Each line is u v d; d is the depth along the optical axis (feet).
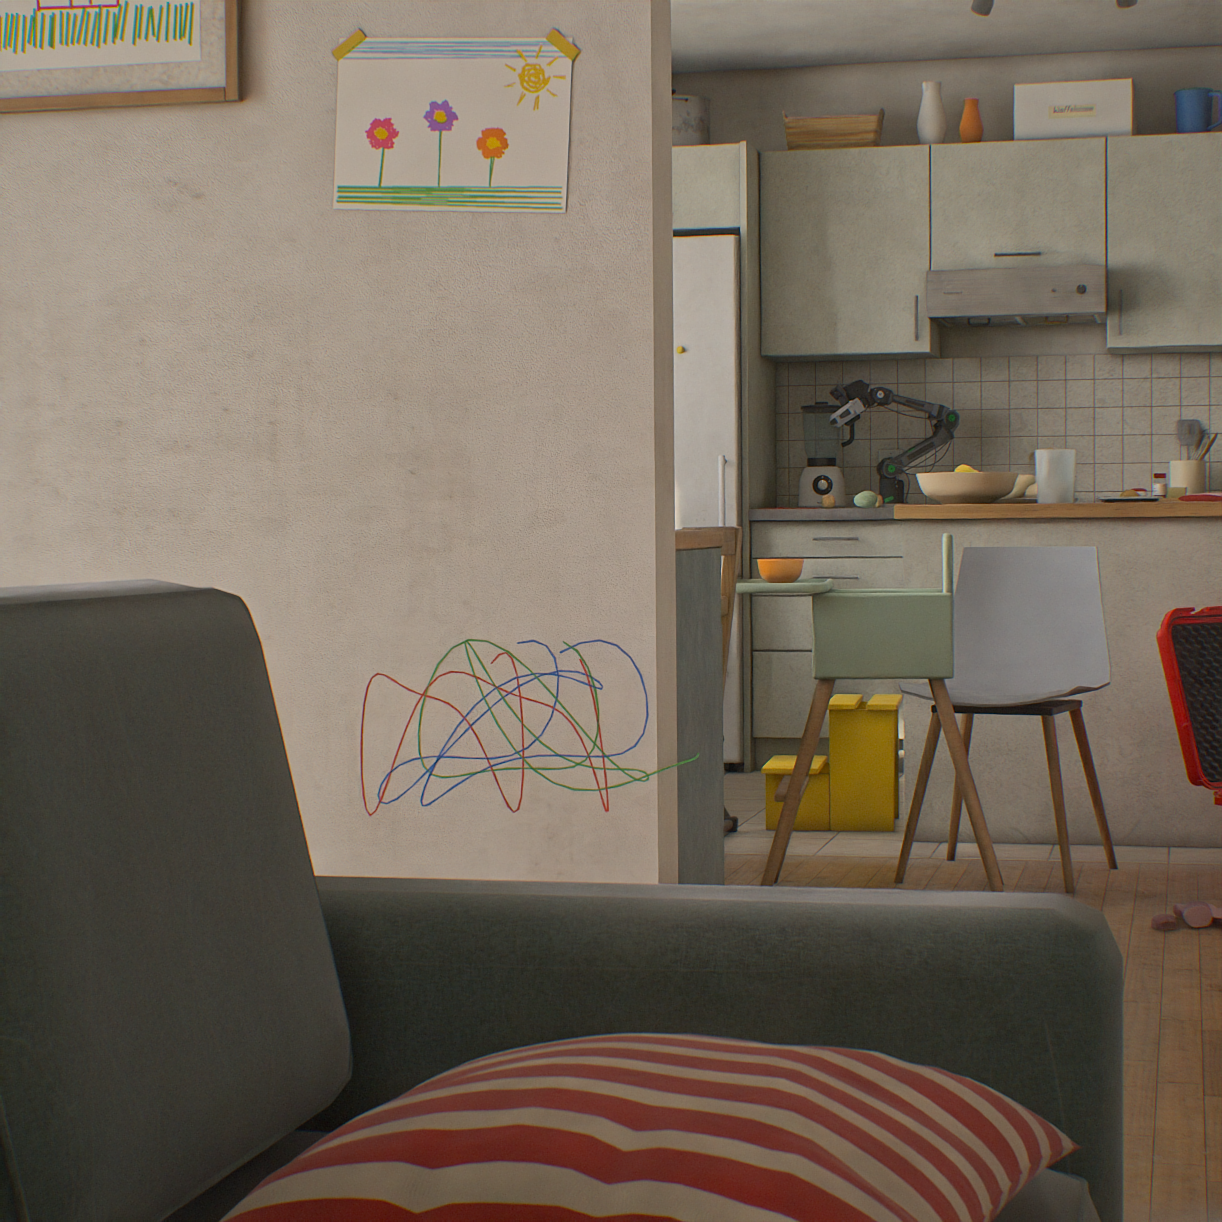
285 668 10.158
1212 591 21.241
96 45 10.211
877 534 27.617
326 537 10.096
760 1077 4.617
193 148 10.161
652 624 9.801
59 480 10.353
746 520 27.880
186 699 5.217
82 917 4.539
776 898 5.899
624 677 9.835
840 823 22.682
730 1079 4.608
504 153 9.858
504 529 9.924
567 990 5.784
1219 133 27.337
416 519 10.006
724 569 16.854
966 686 20.273
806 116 29.519
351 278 10.028
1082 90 27.814
